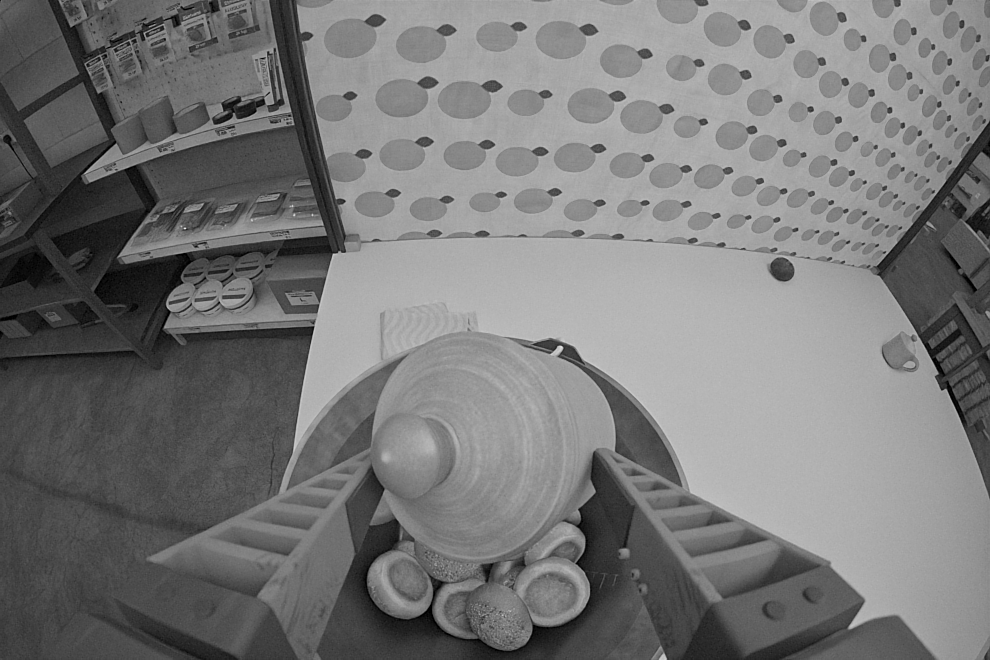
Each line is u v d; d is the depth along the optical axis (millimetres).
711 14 366
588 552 366
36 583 555
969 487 461
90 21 400
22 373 1050
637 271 743
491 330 621
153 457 1027
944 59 269
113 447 1004
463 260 712
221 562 54
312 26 353
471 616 293
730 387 596
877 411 590
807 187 660
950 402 632
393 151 560
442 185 634
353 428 297
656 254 785
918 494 466
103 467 945
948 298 2522
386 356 553
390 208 661
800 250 857
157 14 510
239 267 1313
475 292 666
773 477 499
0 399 918
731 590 58
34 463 830
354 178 591
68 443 946
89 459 942
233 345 1354
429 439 91
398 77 451
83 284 773
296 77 393
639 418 295
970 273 3081
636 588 256
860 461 517
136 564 786
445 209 682
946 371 1553
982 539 367
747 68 439
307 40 369
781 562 56
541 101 512
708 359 627
